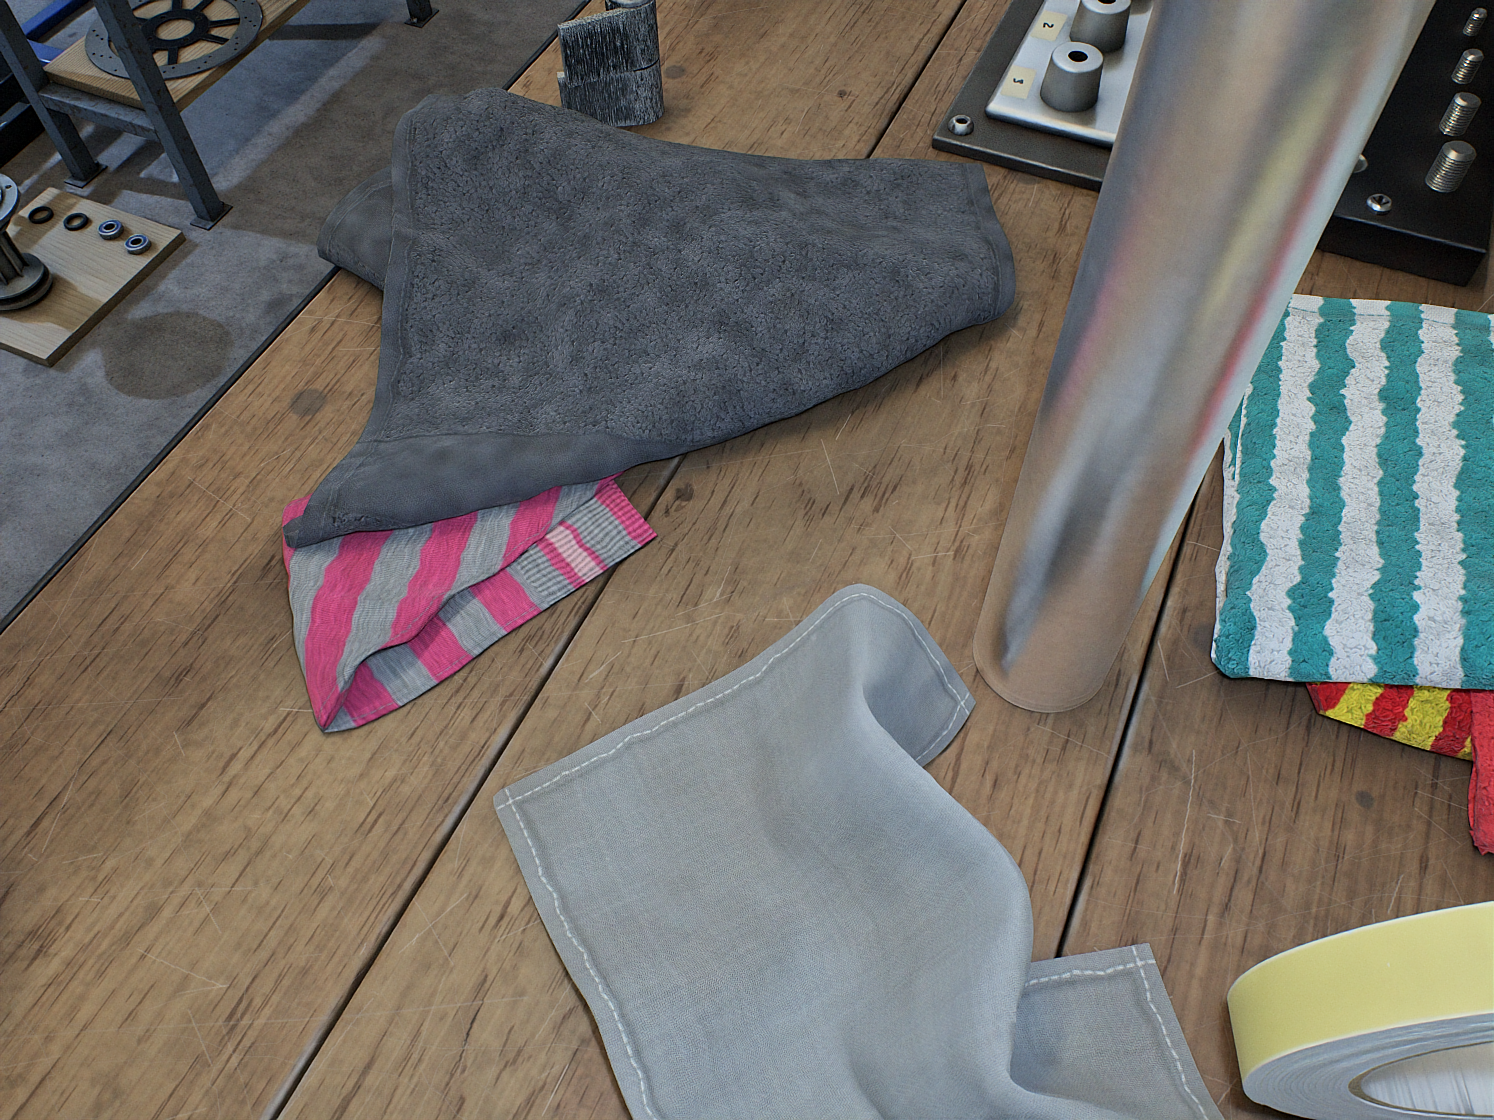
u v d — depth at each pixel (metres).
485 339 0.417
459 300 0.420
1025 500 0.290
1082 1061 0.292
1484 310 0.439
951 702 0.340
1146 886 0.318
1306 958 0.227
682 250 0.421
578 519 0.386
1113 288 0.226
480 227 0.440
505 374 0.412
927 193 0.463
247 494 0.398
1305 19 0.171
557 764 0.339
